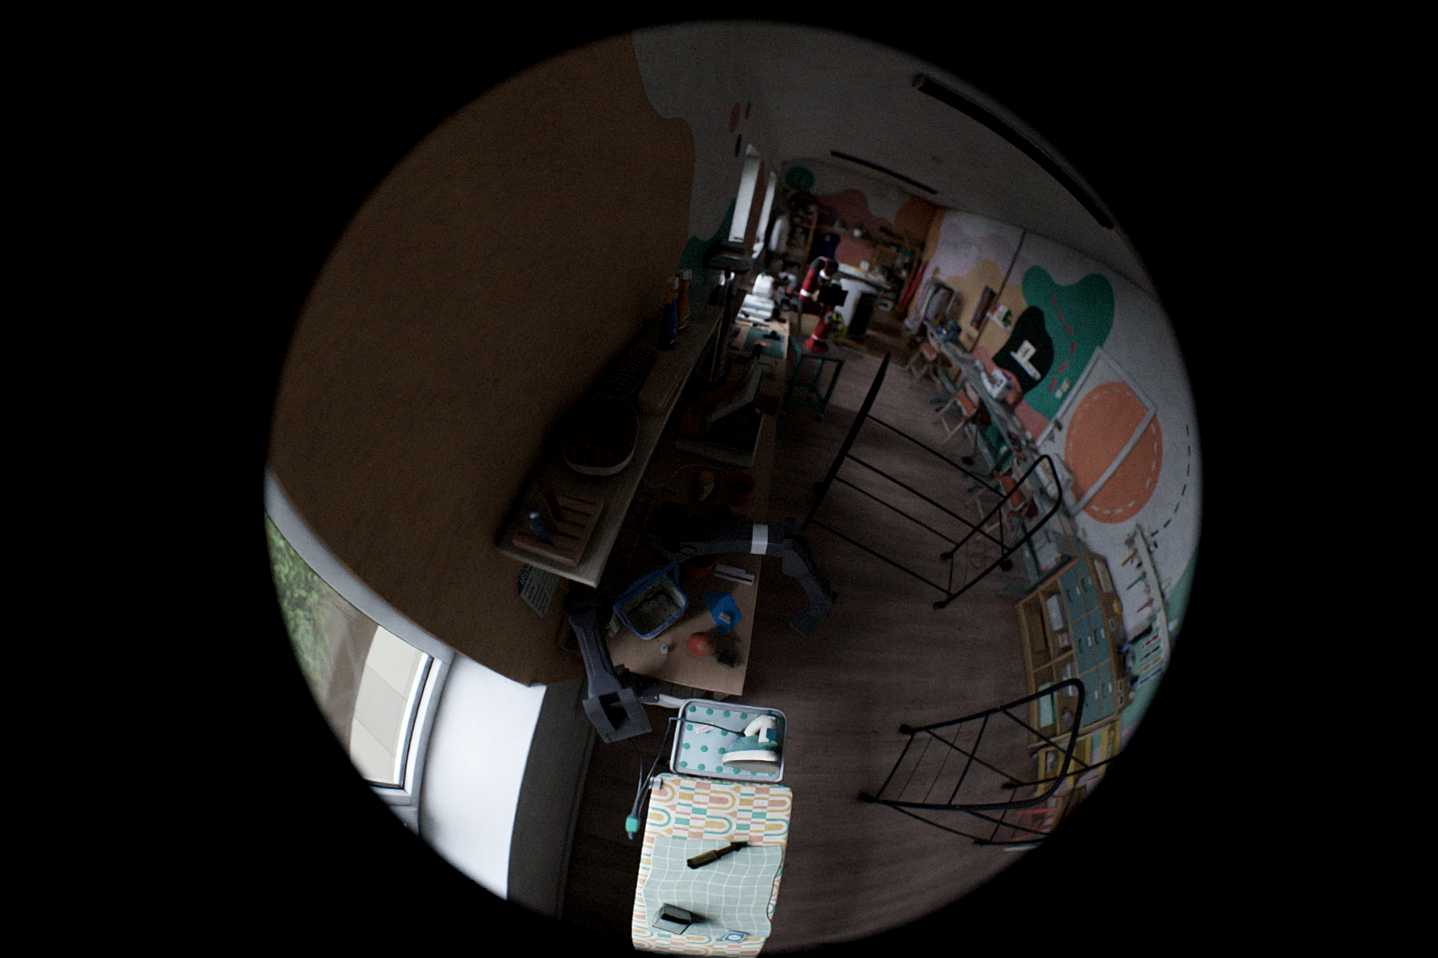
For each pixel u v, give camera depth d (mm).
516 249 343
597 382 810
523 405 515
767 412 2216
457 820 329
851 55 523
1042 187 975
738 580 1108
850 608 2063
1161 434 988
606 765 1241
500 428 464
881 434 3359
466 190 193
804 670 1763
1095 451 1819
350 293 118
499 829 372
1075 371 2059
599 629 575
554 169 313
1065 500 2170
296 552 183
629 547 1125
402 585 277
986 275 3484
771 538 768
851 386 3892
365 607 347
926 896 631
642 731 496
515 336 430
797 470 2785
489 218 259
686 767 708
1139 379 1195
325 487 149
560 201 375
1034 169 806
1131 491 1345
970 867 722
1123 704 710
